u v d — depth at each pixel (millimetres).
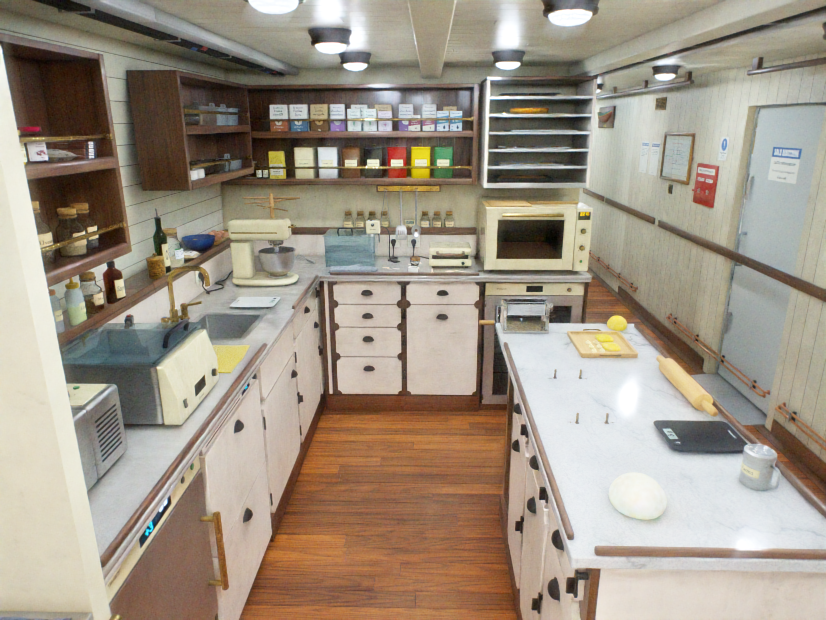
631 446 1685
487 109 3511
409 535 2715
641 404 1936
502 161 3919
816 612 1303
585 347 2405
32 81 2025
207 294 3218
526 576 2018
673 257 5061
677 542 1299
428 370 3798
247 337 2564
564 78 3448
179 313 2895
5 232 930
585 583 1337
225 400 1952
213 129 3106
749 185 3941
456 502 2950
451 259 3757
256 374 2369
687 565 1253
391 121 3798
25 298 961
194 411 1904
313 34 2301
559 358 2318
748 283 3990
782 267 3606
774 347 3686
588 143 3573
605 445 1691
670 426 1758
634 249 6029
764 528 1342
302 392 3254
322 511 2887
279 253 3521
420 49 2362
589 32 2422
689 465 1590
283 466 2837
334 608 2308
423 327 3713
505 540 2608
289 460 2959
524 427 1986
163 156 2775
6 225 926
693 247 4677
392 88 3769
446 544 2656
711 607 1307
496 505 2925
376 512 2878
